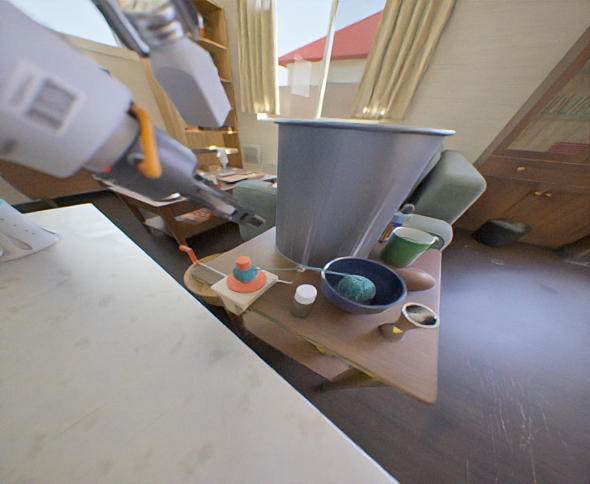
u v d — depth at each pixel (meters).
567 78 1.011
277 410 0.201
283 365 0.669
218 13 1.850
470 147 1.627
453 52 1.353
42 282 0.328
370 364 0.249
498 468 0.491
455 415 0.578
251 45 1.844
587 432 0.563
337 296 0.265
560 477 0.484
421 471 0.478
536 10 1.114
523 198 1.403
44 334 0.253
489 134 1.524
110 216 1.545
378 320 0.308
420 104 1.606
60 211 0.559
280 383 0.222
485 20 1.213
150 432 0.181
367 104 1.740
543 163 1.245
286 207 0.333
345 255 0.371
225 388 0.214
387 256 0.429
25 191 1.403
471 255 1.367
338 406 0.580
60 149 0.108
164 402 0.201
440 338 0.794
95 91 0.104
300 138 0.235
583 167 1.176
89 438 0.176
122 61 1.693
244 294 0.314
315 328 0.289
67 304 0.294
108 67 1.648
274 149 2.579
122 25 0.145
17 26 0.083
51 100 0.093
